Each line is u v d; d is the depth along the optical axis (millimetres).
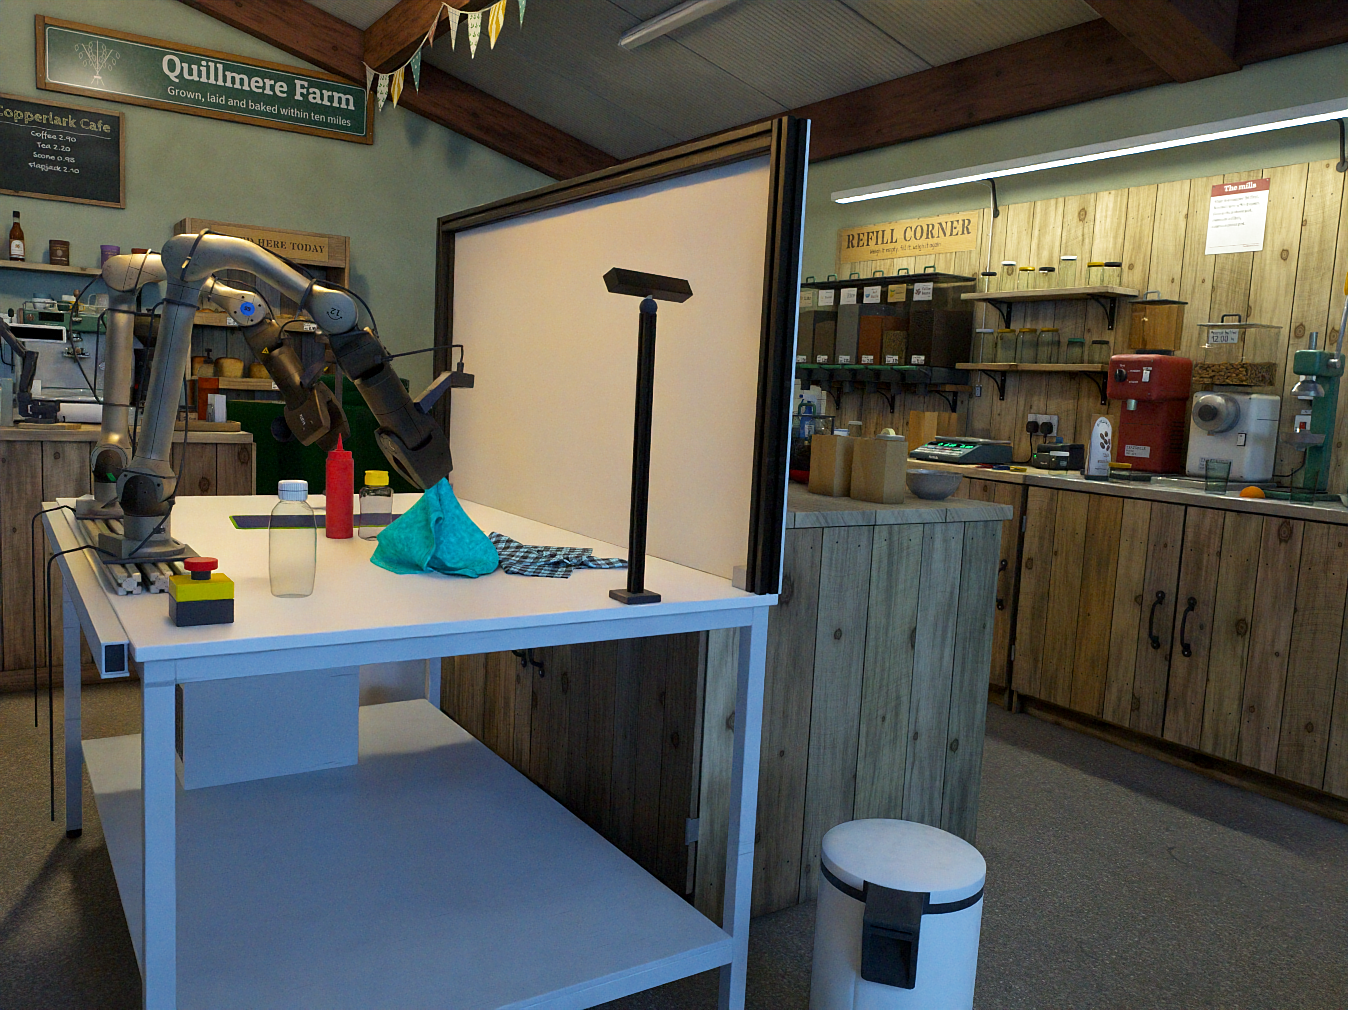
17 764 2988
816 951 1706
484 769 2507
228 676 1293
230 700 2323
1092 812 3034
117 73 5717
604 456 2222
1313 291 3601
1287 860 2772
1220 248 3864
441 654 1442
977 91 4724
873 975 1585
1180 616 3381
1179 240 3997
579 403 2310
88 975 1984
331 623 1387
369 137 6472
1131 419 3973
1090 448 3700
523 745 2871
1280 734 3129
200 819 2153
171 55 5847
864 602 2396
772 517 1729
